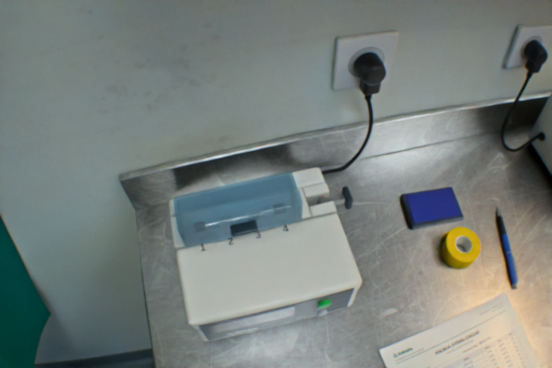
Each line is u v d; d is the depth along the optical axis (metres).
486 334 0.503
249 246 0.500
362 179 0.660
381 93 0.583
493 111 0.654
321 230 0.507
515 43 0.533
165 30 0.423
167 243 0.613
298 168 0.661
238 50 0.470
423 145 0.690
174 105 0.515
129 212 0.673
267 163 0.633
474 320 0.516
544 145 0.635
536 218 0.602
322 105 0.578
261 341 0.529
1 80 0.403
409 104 0.616
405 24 0.485
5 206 0.577
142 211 0.646
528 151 0.679
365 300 0.552
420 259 0.580
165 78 0.477
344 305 0.520
